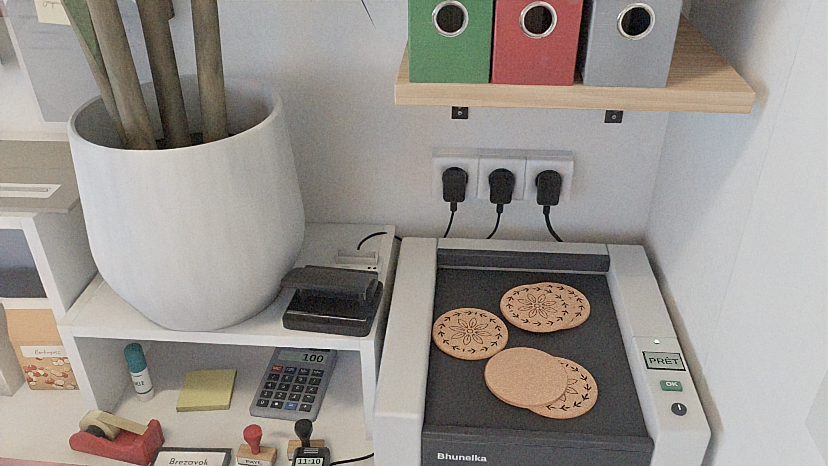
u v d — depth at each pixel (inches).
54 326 39.34
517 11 24.74
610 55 25.29
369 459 37.11
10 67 39.97
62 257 36.02
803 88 23.10
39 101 39.74
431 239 40.99
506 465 30.47
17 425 39.25
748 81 27.65
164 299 31.92
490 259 39.69
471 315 36.79
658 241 39.47
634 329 34.00
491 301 38.16
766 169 25.70
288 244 34.06
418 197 42.42
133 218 29.93
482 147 40.31
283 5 36.84
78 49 37.83
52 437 38.50
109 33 28.38
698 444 28.85
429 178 41.66
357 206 43.10
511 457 30.17
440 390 32.46
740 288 27.68
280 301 36.99
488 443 29.85
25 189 35.21
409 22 25.23
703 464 31.05
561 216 42.34
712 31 31.96
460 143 40.28
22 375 41.84
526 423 30.73
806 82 22.91
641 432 30.26
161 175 28.92
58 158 38.16
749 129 27.38
